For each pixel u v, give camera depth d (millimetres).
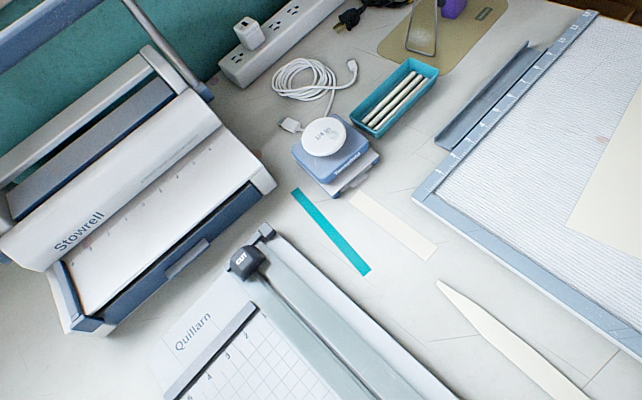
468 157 375
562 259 305
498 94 409
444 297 326
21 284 472
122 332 398
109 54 472
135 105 425
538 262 309
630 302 279
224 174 395
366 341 311
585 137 351
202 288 397
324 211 402
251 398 315
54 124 427
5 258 374
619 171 326
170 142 399
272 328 339
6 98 424
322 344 320
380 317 333
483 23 471
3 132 441
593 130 352
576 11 441
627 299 280
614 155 334
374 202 390
